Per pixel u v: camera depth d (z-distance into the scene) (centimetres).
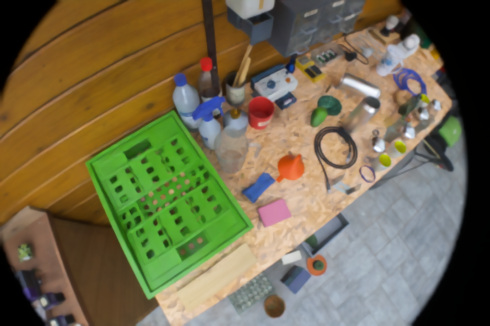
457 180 168.7
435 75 145.4
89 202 94.0
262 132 79.7
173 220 62.6
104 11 38.7
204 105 58.3
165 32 50.5
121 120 66.4
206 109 58.2
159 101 69.5
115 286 96.2
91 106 55.3
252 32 52.2
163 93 67.6
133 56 51.1
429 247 150.1
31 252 69.6
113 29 42.4
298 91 86.0
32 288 62.0
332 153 76.3
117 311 85.5
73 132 58.6
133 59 51.6
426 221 157.6
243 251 63.8
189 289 60.3
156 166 68.5
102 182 66.1
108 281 93.4
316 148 76.8
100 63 47.1
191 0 46.9
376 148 72.0
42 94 43.6
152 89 63.6
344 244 154.6
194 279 61.4
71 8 33.3
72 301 65.4
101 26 40.3
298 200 70.6
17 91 38.5
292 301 142.2
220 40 62.7
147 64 55.3
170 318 59.0
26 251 67.1
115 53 47.4
